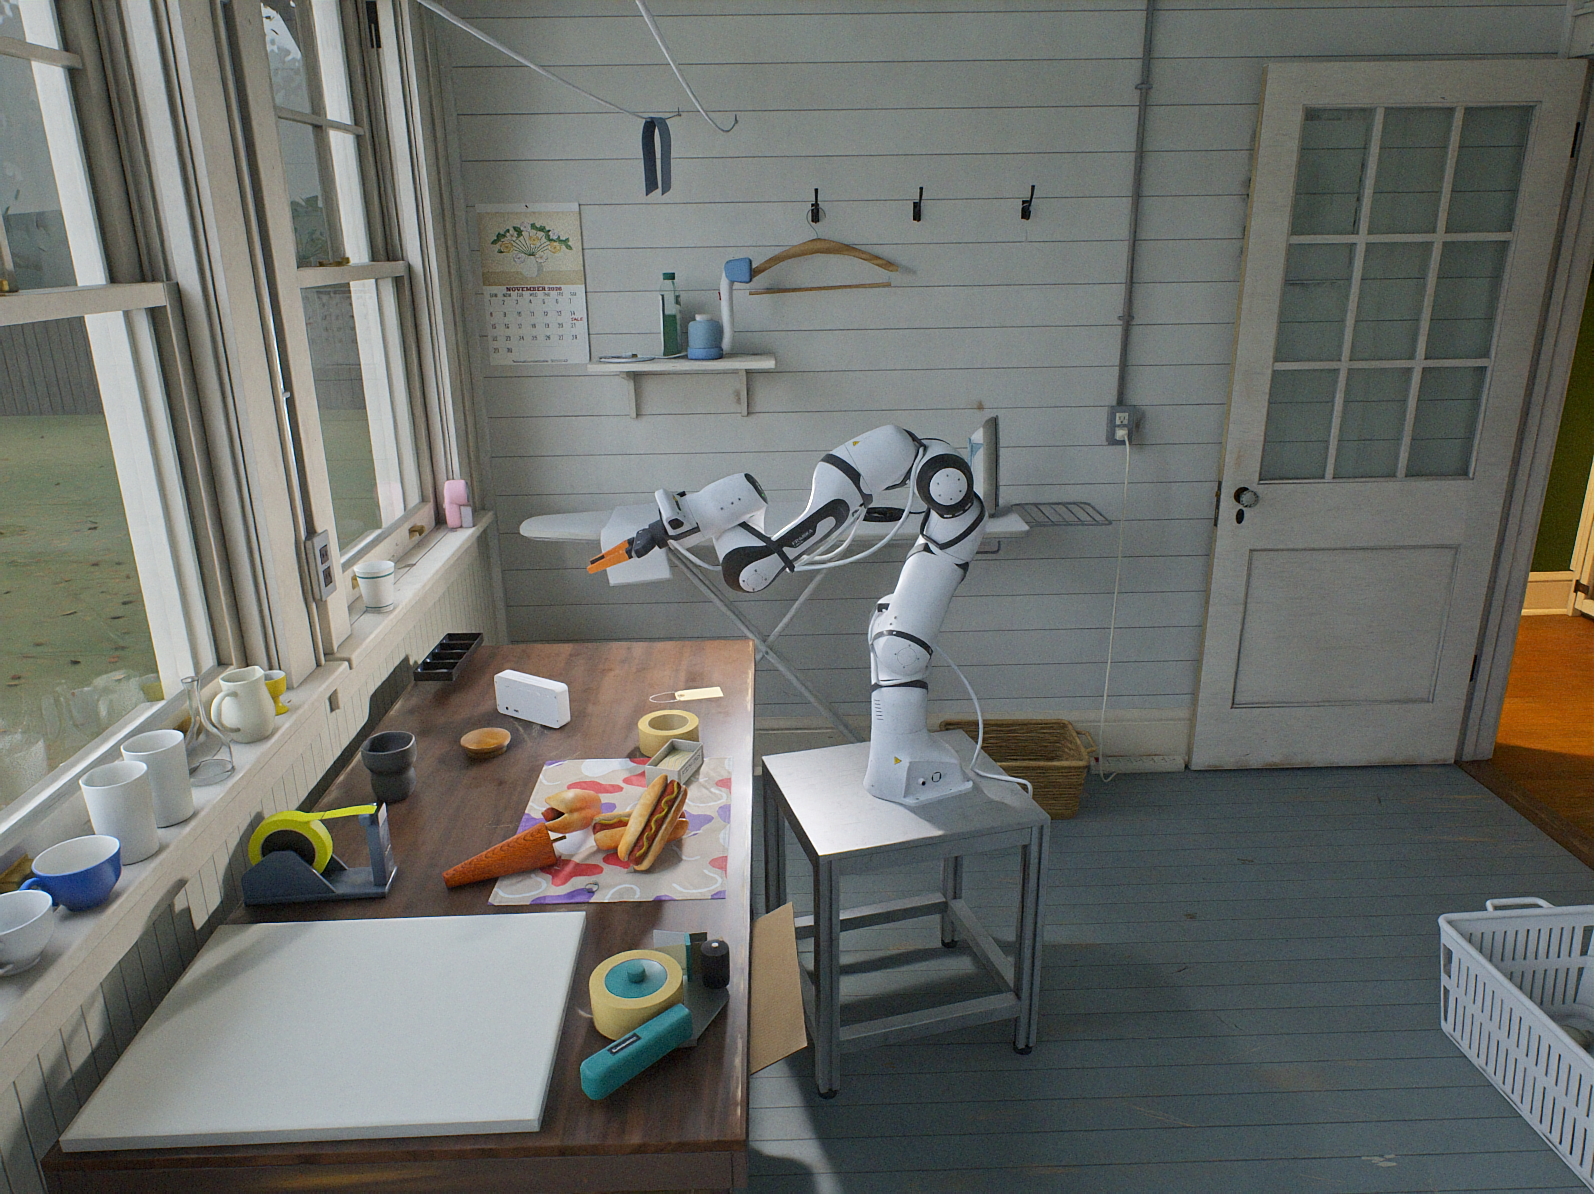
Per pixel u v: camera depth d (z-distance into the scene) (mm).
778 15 2905
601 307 3126
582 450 3252
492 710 2250
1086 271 3129
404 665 2528
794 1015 1886
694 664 2472
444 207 2834
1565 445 4686
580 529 2981
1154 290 3150
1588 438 4679
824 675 3496
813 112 2981
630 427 3235
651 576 2916
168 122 1601
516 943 1480
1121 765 3524
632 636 3439
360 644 2101
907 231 3083
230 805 1670
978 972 2601
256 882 1591
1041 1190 2011
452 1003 1366
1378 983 2543
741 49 2928
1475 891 2885
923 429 3258
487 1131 1190
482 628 3219
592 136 2986
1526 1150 2081
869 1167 2066
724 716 2205
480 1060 1271
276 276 1843
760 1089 2258
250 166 1788
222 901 1674
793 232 3076
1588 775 3475
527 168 3007
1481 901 2842
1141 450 3294
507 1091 1225
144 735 1474
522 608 3401
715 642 2602
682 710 2236
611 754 2052
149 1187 1179
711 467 3278
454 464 2940
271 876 1590
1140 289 3148
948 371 3207
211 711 1632
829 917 2101
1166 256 3121
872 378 3208
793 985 1959
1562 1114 2036
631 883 1643
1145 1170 2050
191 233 1650
